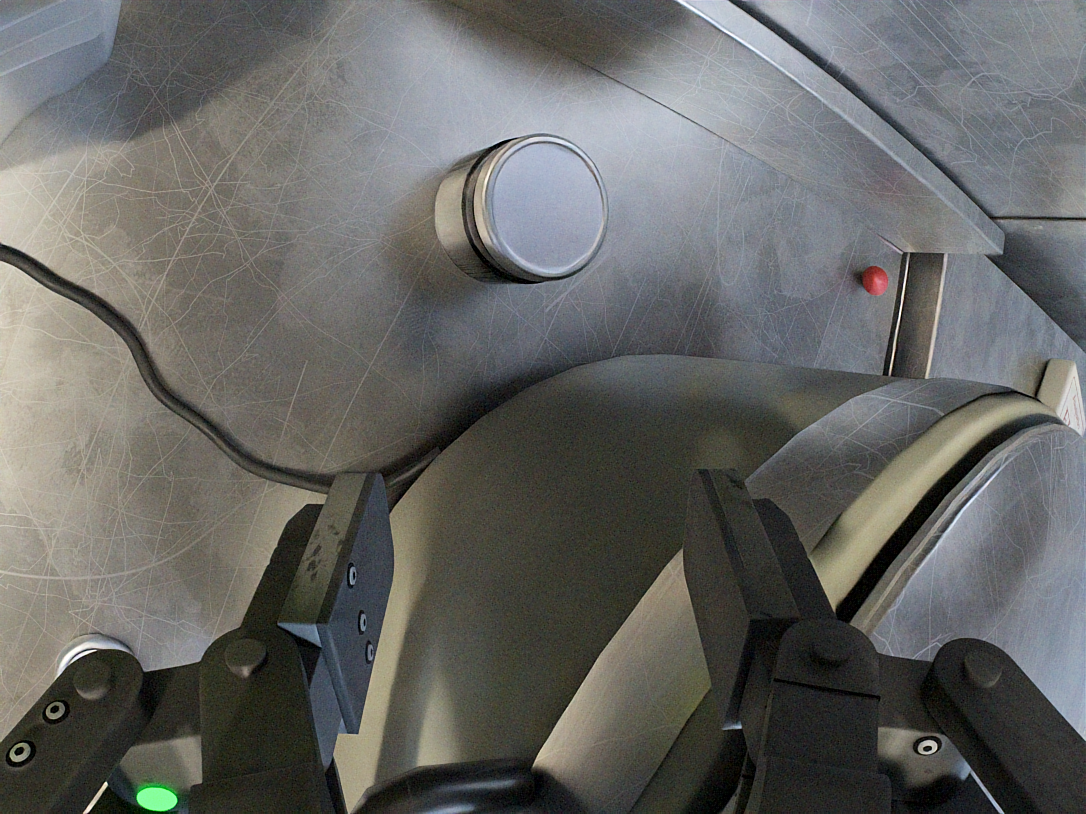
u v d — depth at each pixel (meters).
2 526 0.264
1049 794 0.055
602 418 0.288
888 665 0.079
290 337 0.325
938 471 0.184
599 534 0.223
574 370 0.363
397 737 0.244
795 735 0.066
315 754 0.065
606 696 0.175
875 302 0.560
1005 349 0.662
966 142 0.377
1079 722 0.261
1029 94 0.295
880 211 0.494
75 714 0.066
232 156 0.297
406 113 0.336
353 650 0.094
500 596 0.234
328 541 0.097
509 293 0.382
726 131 0.431
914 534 0.182
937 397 0.213
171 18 0.268
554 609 0.212
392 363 0.354
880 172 0.421
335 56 0.312
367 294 0.341
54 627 0.281
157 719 0.072
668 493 0.221
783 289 0.495
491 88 0.357
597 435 0.276
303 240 0.321
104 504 0.289
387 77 0.327
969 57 0.286
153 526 0.302
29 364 0.263
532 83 0.368
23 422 0.265
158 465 0.300
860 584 0.170
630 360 0.365
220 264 0.303
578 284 0.404
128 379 0.288
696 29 0.312
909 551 0.164
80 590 0.286
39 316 0.263
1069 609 0.212
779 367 0.313
